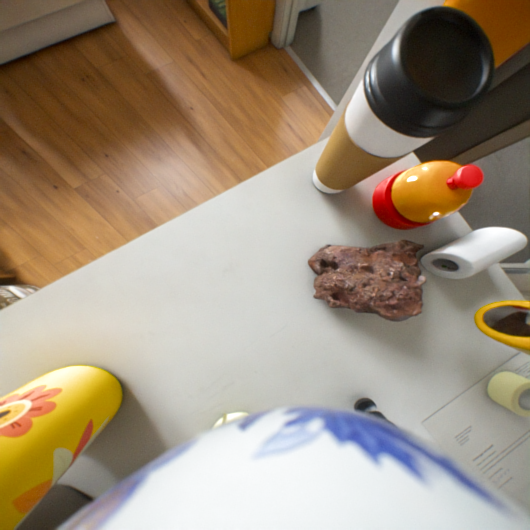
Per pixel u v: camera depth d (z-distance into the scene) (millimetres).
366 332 188
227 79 878
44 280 787
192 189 863
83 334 154
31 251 779
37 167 778
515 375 204
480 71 79
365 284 132
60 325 151
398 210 166
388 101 79
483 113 569
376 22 976
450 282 201
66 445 106
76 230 801
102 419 131
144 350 160
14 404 108
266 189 173
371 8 972
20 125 768
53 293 150
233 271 169
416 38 73
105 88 808
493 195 1091
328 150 129
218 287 168
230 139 883
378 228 189
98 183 810
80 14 738
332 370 184
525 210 1125
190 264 164
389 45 74
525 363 215
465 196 147
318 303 181
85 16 749
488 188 1086
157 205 843
